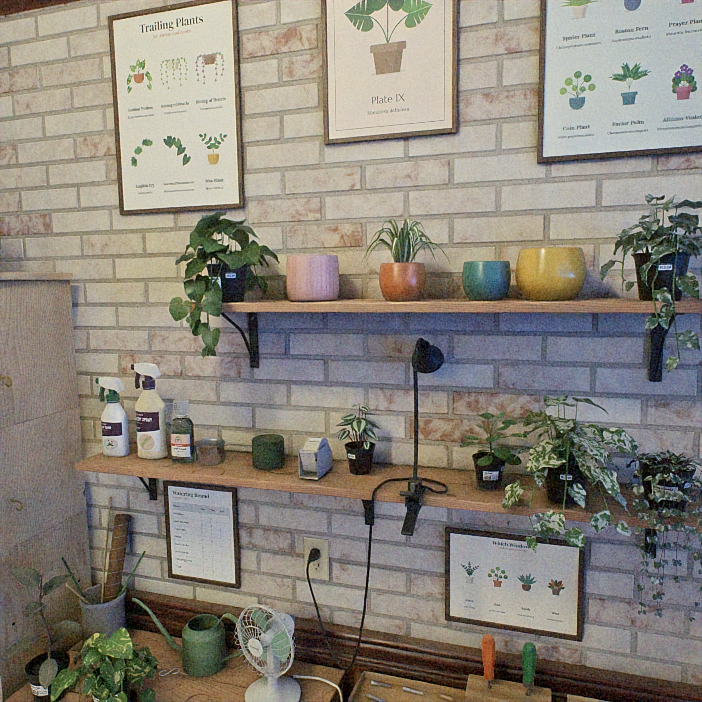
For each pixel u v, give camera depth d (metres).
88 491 1.827
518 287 1.248
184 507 1.717
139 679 1.407
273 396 1.595
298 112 1.485
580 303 1.128
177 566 1.749
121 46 1.605
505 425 1.292
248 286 1.508
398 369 1.480
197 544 1.718
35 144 1.736
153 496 1.748
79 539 1.753
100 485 1.813
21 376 1.544
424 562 1.519
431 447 1.478
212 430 1.666
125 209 1.661
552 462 1.150
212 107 1.545
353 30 1.411
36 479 1.597
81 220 1.719
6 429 1.504
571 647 1.433
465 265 1.266
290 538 1.630
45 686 1.417
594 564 1.391
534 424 1.288
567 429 1.174
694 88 1.214
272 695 1.446
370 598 1.580
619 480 1.352
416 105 1.387
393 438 1.509
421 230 1.423
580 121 1.285
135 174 1.638
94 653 1.393
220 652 1.585
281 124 1.502
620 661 1.399
